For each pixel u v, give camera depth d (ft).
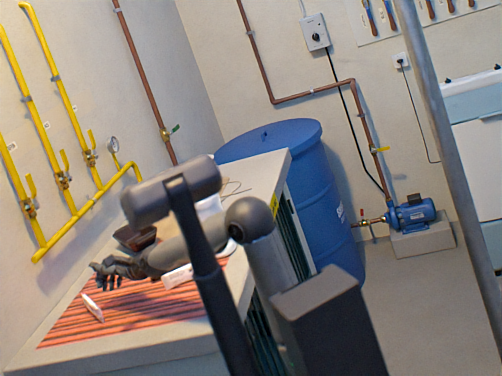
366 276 10.614
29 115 6.128
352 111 11.368
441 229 10.521
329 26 11.106
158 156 8.819
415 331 8.772
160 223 6.765
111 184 7.030
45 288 5.589
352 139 11.487
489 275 4.811
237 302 4.588
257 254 3.783
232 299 3.253
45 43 6.565
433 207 10.621
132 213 3.117
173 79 10.317
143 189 3.119
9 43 5.938
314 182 9.799
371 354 3.310
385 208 11.654
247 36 11.463
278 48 11.392
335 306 3.224
